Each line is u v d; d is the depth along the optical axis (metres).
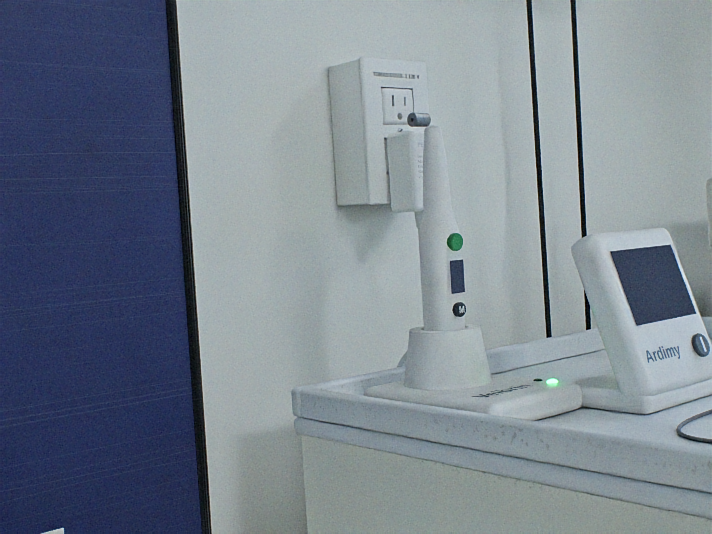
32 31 0.580
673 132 1.106
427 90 0.793
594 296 0.620
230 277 0.721
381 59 0.761
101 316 0.609
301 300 0.763
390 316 0.824
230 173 0.722
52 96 0.588
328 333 0.781
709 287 1.154
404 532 0.594
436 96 0.861
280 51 0.752
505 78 0.921
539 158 0.887
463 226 0.882
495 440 0.526
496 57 0.913
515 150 0.930
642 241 0.647
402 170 0.748
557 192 0.970
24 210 0.578
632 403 0.604
